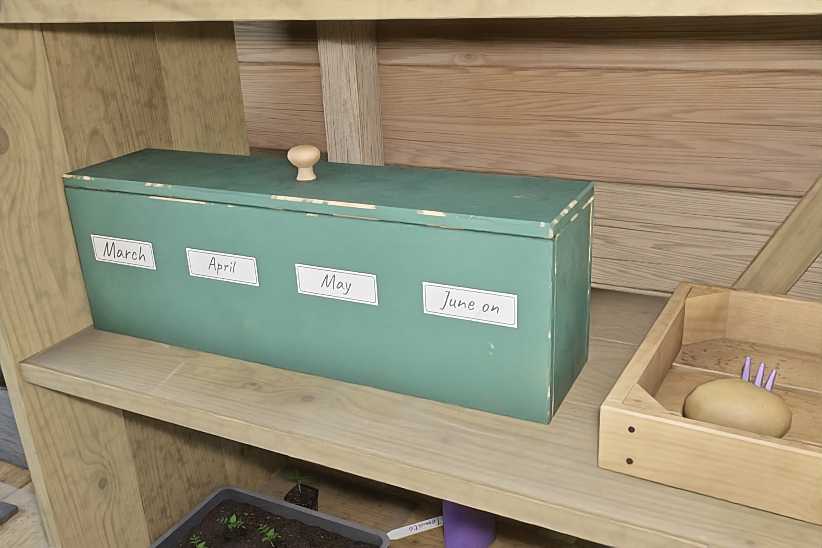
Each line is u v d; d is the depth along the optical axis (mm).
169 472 895
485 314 557
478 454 541
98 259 718
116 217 689
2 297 682
